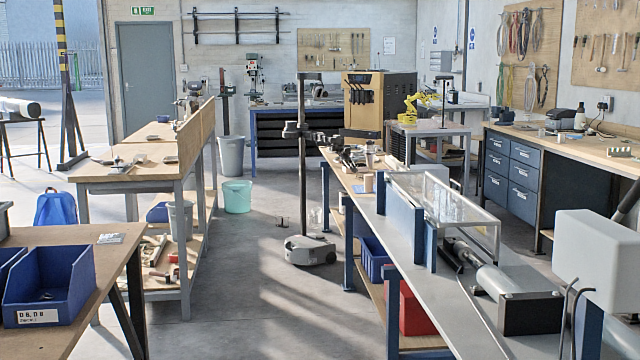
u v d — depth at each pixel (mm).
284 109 7423
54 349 1289
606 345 1629
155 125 5533
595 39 4983
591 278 1111
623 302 1056
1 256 1588
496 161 5329
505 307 1664
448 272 2181
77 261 1472
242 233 5205
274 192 6730
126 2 9990
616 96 4746
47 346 1303
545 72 5752
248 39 10326
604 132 4755
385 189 2924
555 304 1678
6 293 1400
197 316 3565
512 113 5267
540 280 2095
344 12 10401
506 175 5124
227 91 10176
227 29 10254
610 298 1055
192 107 5653
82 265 1512
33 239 2064
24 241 2043
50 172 8018
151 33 10139
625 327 1549
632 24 4487
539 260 4458
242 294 3884
